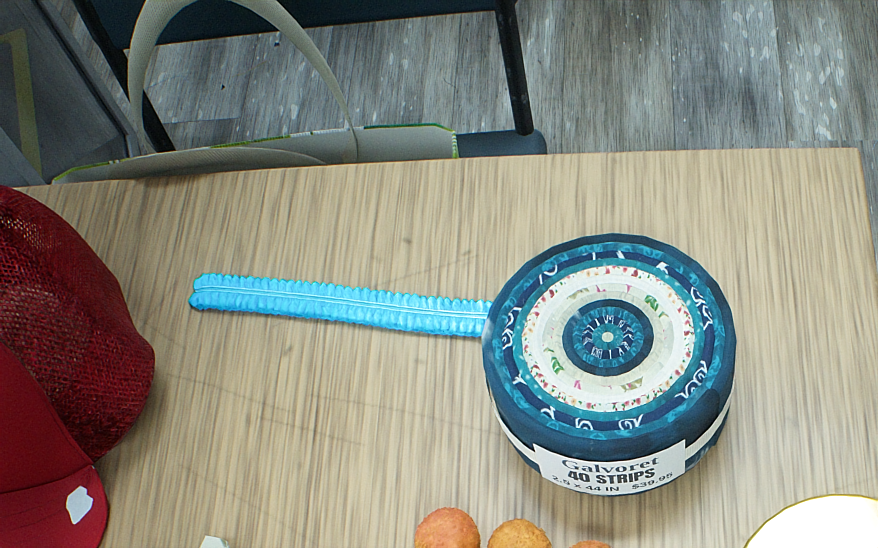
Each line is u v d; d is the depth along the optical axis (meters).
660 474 0.539
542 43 1.687
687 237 0.622
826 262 0.614
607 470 0.521
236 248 0.625
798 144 1.601
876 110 1.626
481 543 0.553
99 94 1.482
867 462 0.567
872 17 1.702
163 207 0.638
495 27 1.703
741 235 0.622
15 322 0.483
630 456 0.513
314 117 1.638
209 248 0.625
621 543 0.552
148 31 0.716
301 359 0.595
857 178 0.637
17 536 0.536
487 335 0.526
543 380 0.516
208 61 1.691
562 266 0.542
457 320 0.593
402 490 0.564
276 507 0.562
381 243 0.624
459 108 1.638
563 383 0.516
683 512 0.558
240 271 0.619
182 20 0.873
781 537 0.338
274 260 0.621
